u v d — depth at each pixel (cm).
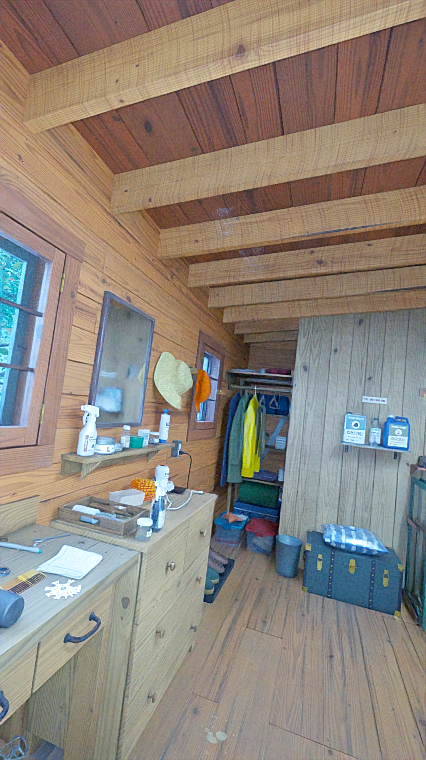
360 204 163.8
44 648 75.9
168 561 139.5
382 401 302.3
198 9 89.7
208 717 150.0
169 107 118.4
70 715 102.7
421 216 155.0
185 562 159.4
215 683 168.9
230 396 379.8
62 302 126.5
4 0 88.1
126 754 118.4
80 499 145.1
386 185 157.0
